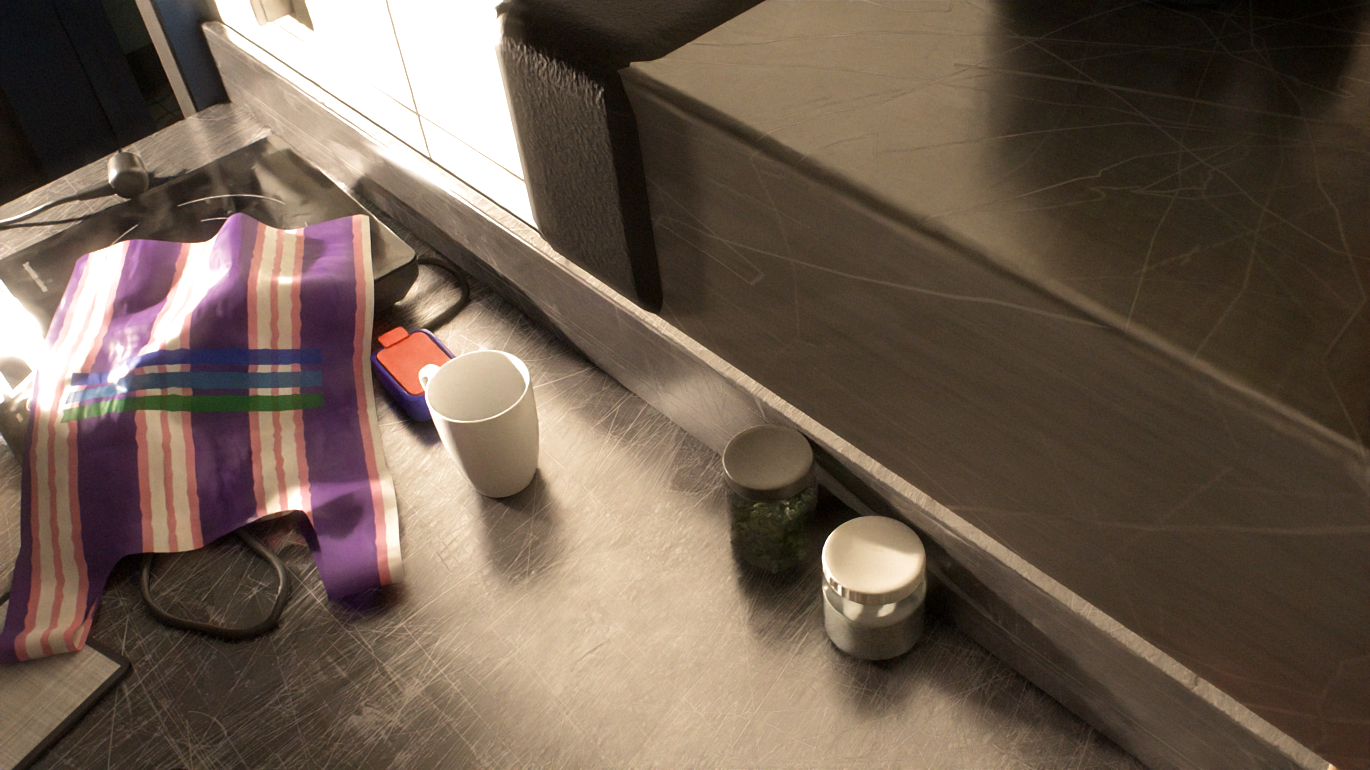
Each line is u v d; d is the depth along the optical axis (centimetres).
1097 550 12.2
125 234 127.1
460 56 108.9
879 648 91.1
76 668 98.3
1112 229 11.4
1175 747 81.2
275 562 103.4
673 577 99.4
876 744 87.9
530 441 103.4
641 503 104.9
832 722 89.4
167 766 92.0
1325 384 9.9
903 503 90.0
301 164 132.8
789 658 93.3
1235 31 13.4
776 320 14.3
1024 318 11.2
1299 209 11.3
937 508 88.7
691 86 13.6
